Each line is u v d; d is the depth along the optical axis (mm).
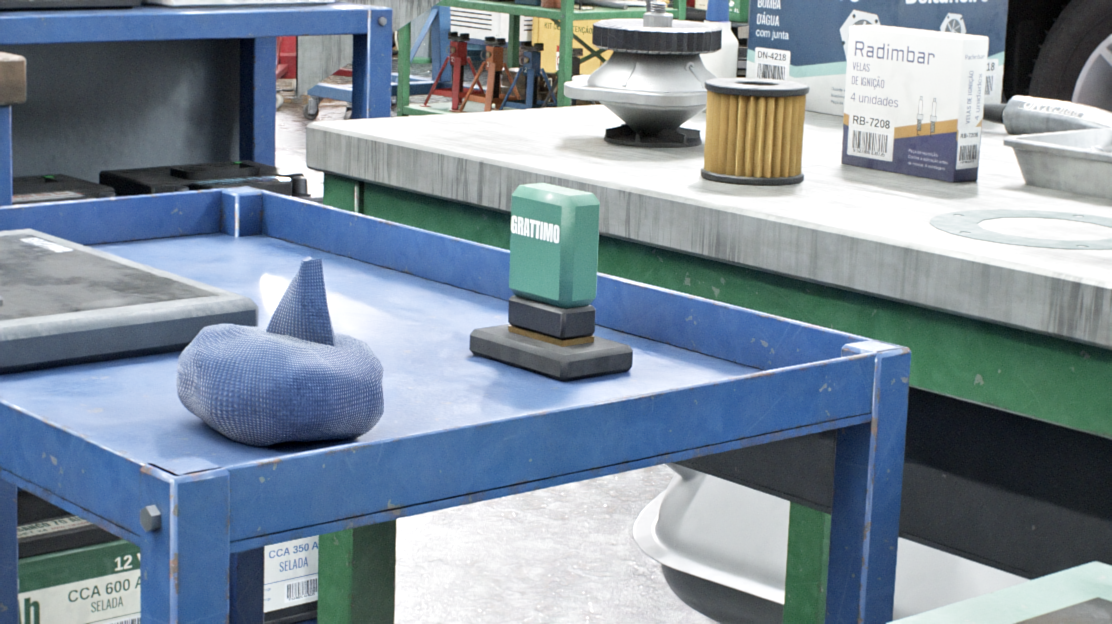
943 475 1341
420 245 1376
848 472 1093
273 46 2785
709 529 2829
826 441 1412
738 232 1311
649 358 1178
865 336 1263
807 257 1271
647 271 1398
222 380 970
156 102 2764
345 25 2556
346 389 965
